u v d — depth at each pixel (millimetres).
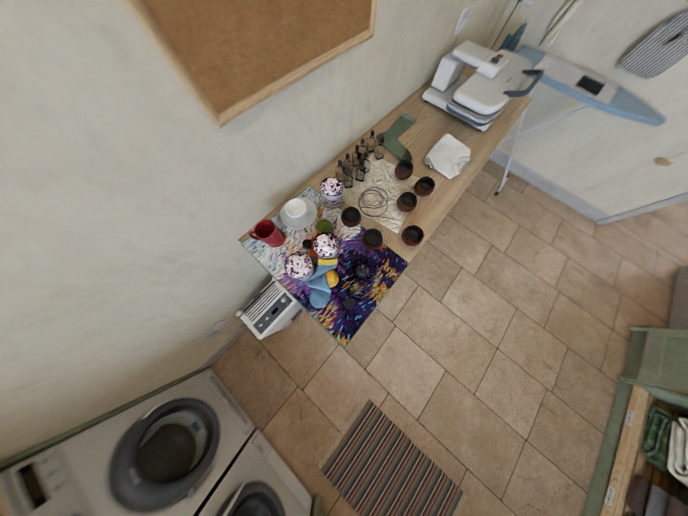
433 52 841
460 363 1284
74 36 193
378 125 857
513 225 1692
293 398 1186
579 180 1595
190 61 271
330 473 1054
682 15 824
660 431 1024
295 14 334
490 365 1284
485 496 1040
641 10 903
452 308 1415
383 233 660
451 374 1260
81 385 503
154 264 452
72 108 222
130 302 465
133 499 552
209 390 1080
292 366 1249
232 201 517
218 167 423
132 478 577
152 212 374
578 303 1454
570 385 1250
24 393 389
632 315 1430
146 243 404
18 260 264
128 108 259
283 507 831
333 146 723
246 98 365
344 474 1054
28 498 435
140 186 330
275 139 494
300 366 1251
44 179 239
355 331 543
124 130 270
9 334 308
